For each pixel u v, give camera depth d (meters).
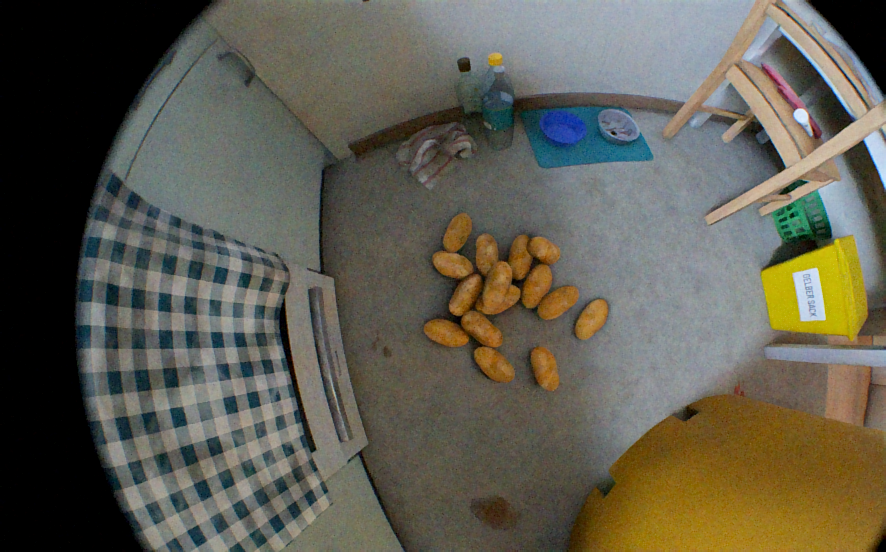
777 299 0.612
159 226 0.093
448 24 0.342
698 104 0.499
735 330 0.674
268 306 0.309
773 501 0.197
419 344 0.674
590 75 0.578
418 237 0.690
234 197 0.276
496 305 0.589
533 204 0.694
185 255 0.137
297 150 0.466
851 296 0.282
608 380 0.669
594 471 0.654
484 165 0.701
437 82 0.533
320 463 0.400
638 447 0.625
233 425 0.189
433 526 0.644
